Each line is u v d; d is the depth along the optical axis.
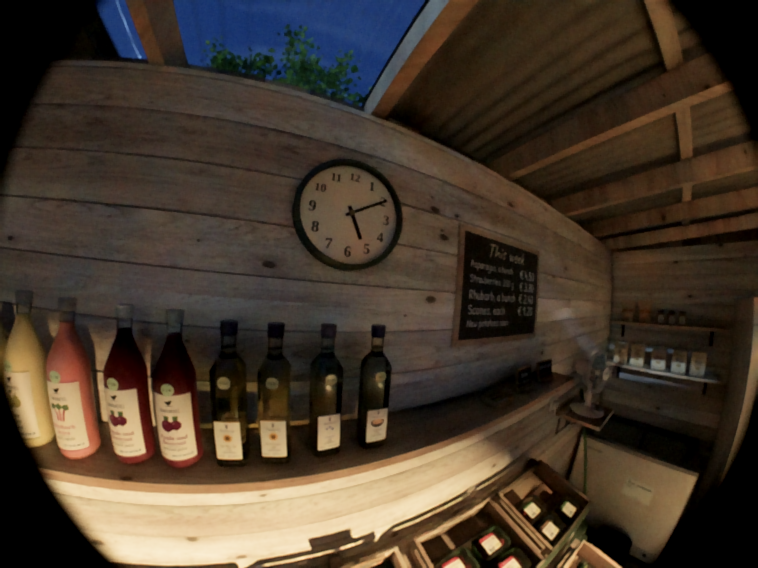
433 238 0.671
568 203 1.101
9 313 0.184
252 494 0.408
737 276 0.751
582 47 0.380
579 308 1.210
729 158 0.389
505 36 0.410
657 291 1.298
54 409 0.164
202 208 0.406
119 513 0.246
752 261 0.656
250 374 0.439
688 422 0.890
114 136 0.304
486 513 0.639
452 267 0.701
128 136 0.321
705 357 0.827
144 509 0.280
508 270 0.825
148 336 0.347
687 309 1.069
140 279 0.345
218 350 0.413
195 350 0.391
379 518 0.556
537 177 1.050
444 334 0.679
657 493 0.686
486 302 0.759
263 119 0.461
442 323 0.676
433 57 0.522
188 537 0.313
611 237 1.766
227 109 0.422
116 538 0.222
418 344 0.635
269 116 0.467
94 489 0.231
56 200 0.247
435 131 0.831
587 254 1.312
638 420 1.239
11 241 0.190
